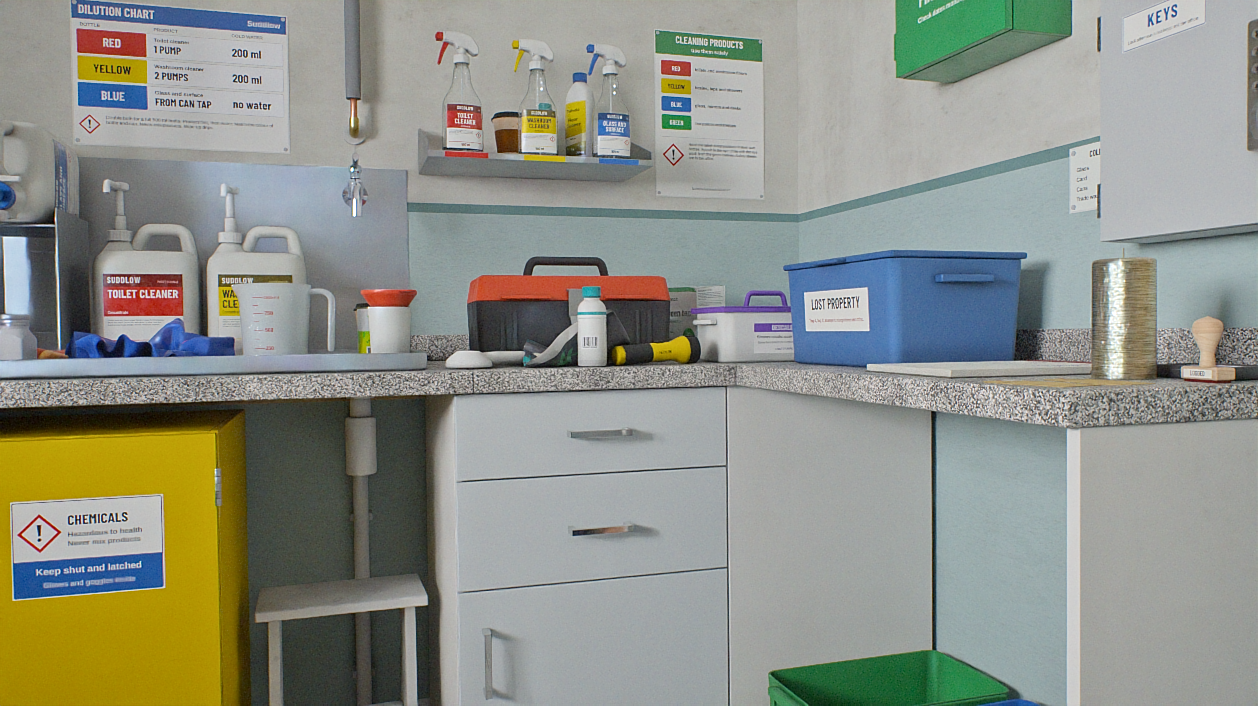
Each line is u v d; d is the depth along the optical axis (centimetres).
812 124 229.7
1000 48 154.8
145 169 192.0
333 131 203.2
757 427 171.5
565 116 211.1
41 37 186.2
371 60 205.3
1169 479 96.1
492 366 172.2
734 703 171.2
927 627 183.4
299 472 202.5
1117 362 108.9
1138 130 125.8
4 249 184.7
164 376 145.7
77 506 141.1
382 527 208.0
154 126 192.4
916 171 188.8
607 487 163.0
